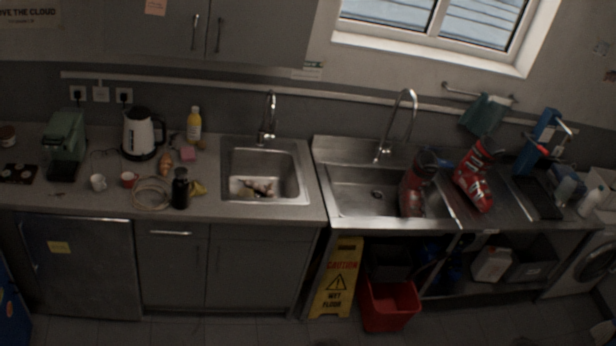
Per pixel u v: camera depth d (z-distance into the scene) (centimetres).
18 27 166.0
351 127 236.3
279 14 157.4
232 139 221.1
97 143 196.6
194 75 201.3
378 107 230.3
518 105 243.9
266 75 207.8
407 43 223.4
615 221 252.0
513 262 269.1
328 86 217.3
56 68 184.1
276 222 185.9
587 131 268.2
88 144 194.6
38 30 169.9
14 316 171.4
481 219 220.5
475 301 287.8
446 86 223.9
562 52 222.5
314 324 250.4
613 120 265.6
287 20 159.5
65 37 175.5
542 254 288.9
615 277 289.8
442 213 227.1
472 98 235.6
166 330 225.7
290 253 207.5
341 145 239.2
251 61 168.4
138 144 188.7
